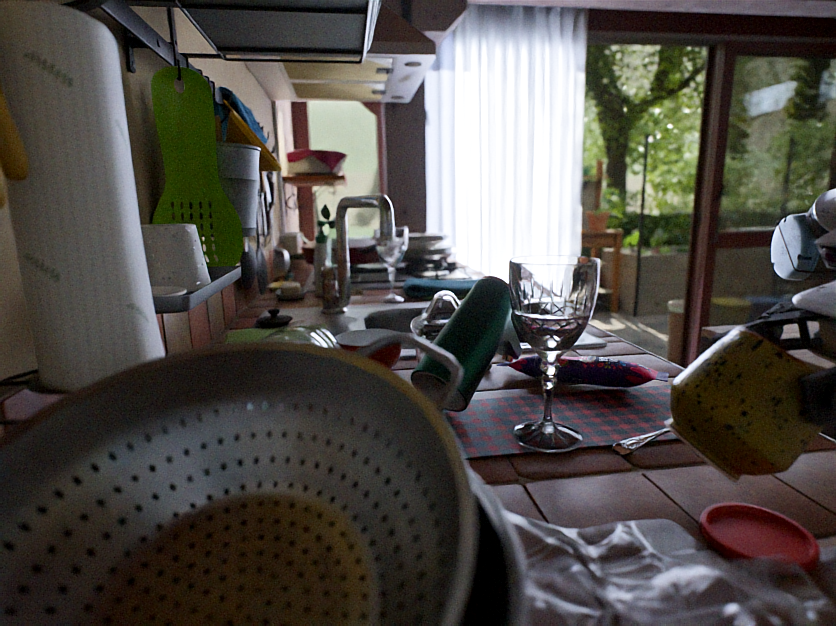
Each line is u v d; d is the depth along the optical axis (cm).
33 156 29.1
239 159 73.8
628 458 44.5
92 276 31.0
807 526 34.7
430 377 55.9
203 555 26.2
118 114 32.3
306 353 27.8
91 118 30.2
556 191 263.4
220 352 27.8
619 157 750.0
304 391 28.9
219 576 25.3
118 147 32.0
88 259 30.8
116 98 32.2
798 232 66.5
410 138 221.1
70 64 29.1
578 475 42.2
